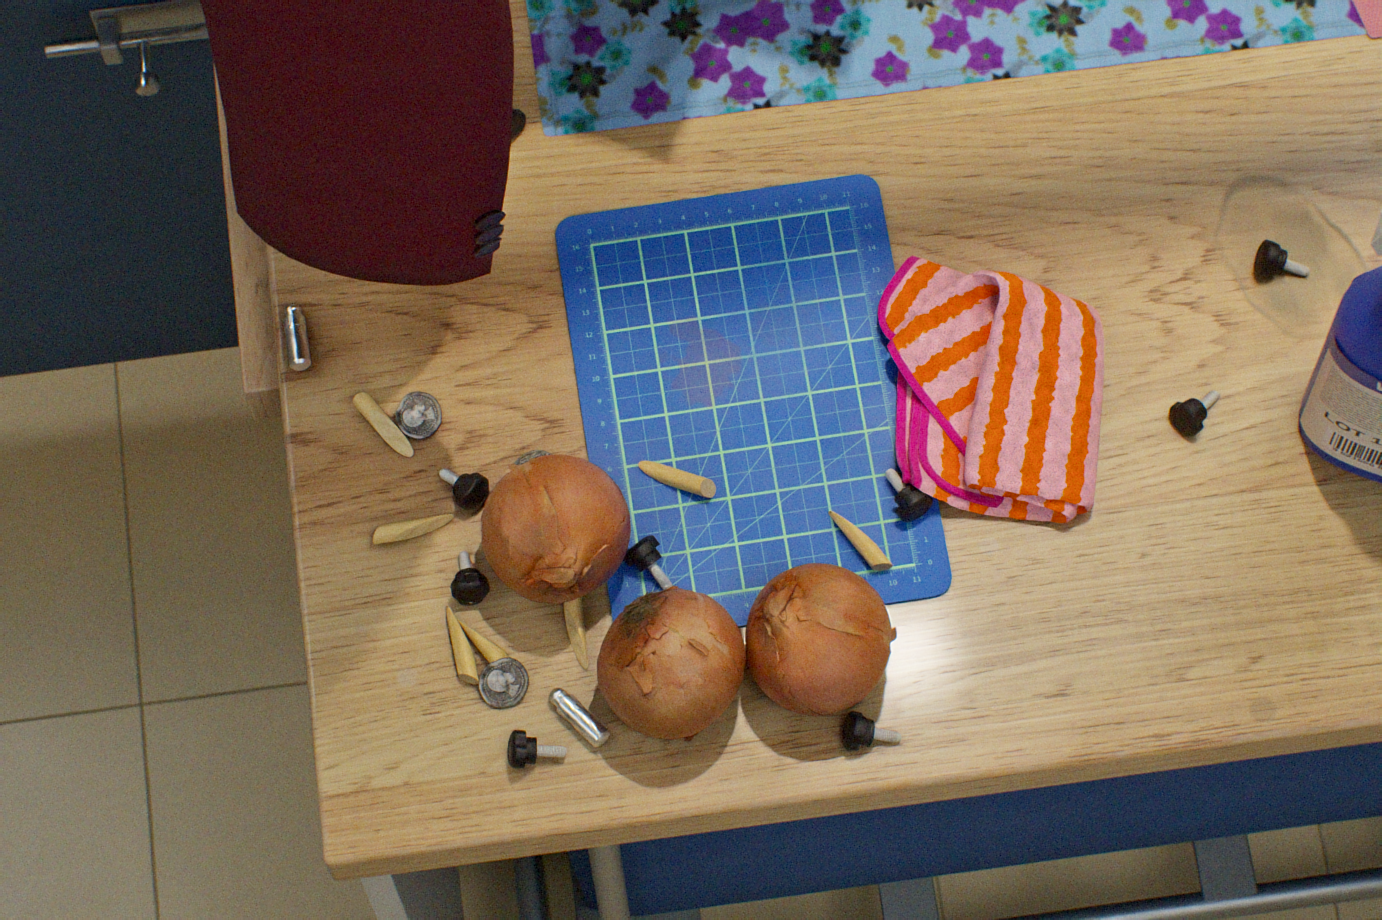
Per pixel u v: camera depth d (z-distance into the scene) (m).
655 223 1.845
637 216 1.846
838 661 1.691
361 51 1.447
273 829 2.679
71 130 2.327
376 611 1.771
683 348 1.819
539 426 1.806
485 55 1.462
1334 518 1.782
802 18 1.889
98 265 2.525
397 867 1.746
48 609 2.746
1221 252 1.837
